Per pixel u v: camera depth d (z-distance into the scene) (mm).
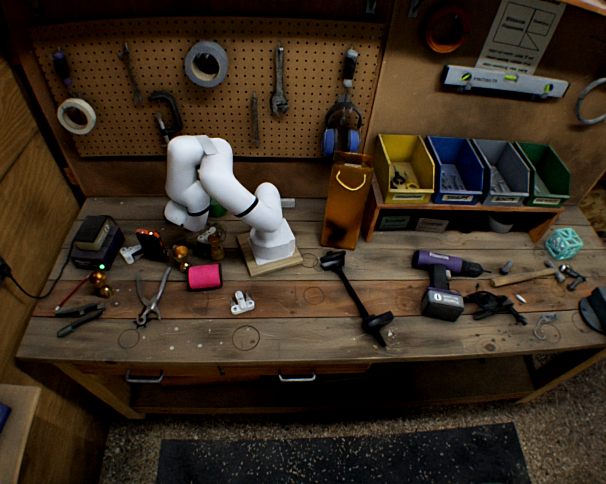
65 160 1298
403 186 1216
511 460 1642
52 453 1153
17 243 1037
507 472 1605
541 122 1195
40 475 1062
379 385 1632
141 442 1608
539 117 1178
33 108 1082
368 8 897
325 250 1276
